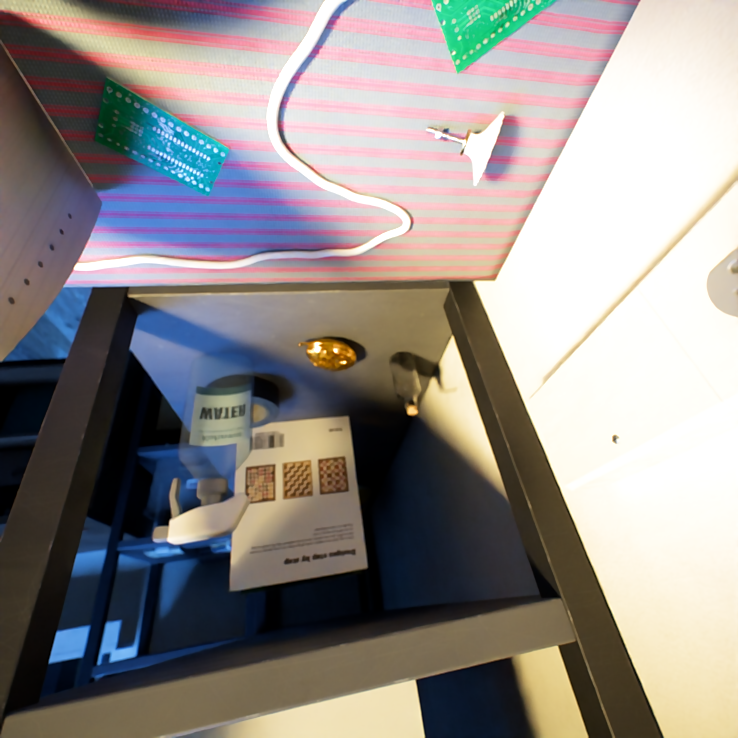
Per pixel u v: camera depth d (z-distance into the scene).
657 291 0.202
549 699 0.390
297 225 0.336
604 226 0.284
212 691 0.241
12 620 0.247
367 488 1.057
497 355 0.431
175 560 1.767
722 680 0.219
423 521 0.806
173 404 0.614
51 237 0.222
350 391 0.672
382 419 0.796
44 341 1.616
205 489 0.424
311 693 0.247
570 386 0.274
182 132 0.259
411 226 0.357
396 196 0.328
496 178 0.329
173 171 0.281
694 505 0.229
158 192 0.292
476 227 0.370
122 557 1.784
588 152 0.294
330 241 0.356
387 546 1.233
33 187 0.212
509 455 0.364
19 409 1.687
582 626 0.288
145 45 0.220
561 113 0.291
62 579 0.282
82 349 0.365
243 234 0.335
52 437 0.315
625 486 0.279
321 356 0.515
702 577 0.227
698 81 0.212
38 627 0.255
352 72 0.247
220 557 1.659
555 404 0.292
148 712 0.232
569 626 0.289
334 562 0.604
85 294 1.443
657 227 0.242
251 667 0.251
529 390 0.393
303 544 0.613
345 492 0.669
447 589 0.681
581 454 0.267
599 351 0.245
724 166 0.202
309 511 0.643
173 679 0.243
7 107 0.200
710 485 0.219
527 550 0.343
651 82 0.240
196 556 1.768
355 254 0.366
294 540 0.615
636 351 0.217
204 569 1.800
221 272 0.367
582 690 0.281
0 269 0.184
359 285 0.469
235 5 0.212
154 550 1.482
